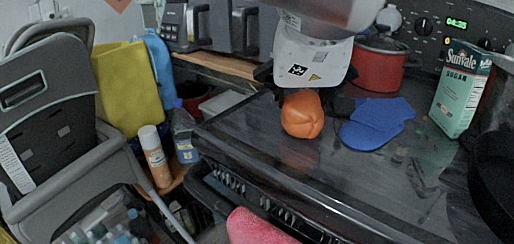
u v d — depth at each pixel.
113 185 0.702
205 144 0.420
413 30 0.602
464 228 0.228
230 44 0.685
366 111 0.449
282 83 0.334
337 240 0.304
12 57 0.336
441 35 0.551
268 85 0.357
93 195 0.591
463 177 0.301
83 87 0.532
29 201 0.405
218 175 0.452
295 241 0.308
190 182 0.411
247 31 0.609
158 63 0.816
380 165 0.344
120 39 1.027
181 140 0.857
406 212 0.267
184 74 1.397
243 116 0.476
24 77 0.369
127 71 0.710
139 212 1.308
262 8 0.547
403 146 0.378
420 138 0.394
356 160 0.358
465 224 0.232
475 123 0.400
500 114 0.333
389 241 0.240
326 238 0.319
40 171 0.472
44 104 0.435
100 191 0.611
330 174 0.336
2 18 0.969
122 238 0.945
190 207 1.286
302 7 0.098
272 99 0.532
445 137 0.391
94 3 0.868
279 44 0.278
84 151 0.596
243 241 0.338
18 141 0.399
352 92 0.554
